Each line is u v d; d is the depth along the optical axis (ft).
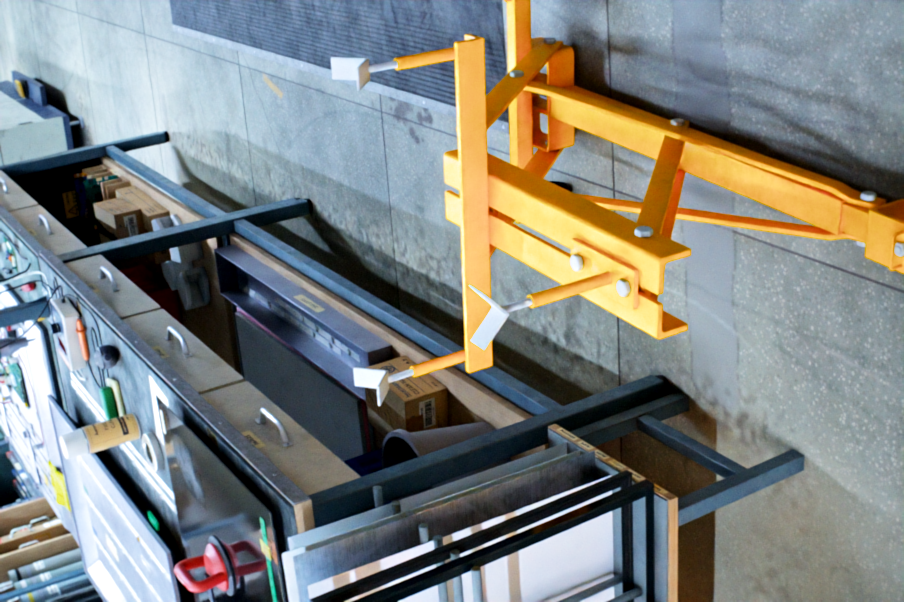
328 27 10.773
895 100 5.845
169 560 8.627
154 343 9.031
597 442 7.476
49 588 18.579
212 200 14.420
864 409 6.520
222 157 13.796
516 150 7.976
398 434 7.924
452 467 7.185
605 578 7.104
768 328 7.016
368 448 9.876
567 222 5.623
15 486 22.956
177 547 9.053
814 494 7.010
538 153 7.908
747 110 6.729
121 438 8.994
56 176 14.809
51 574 18.949
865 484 6.641
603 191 8.023
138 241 11.186
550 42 7.685
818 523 7.036
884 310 6.237
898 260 5.654
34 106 19.251
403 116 10.031
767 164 6.154
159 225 12.655
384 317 9.326
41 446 12.188
